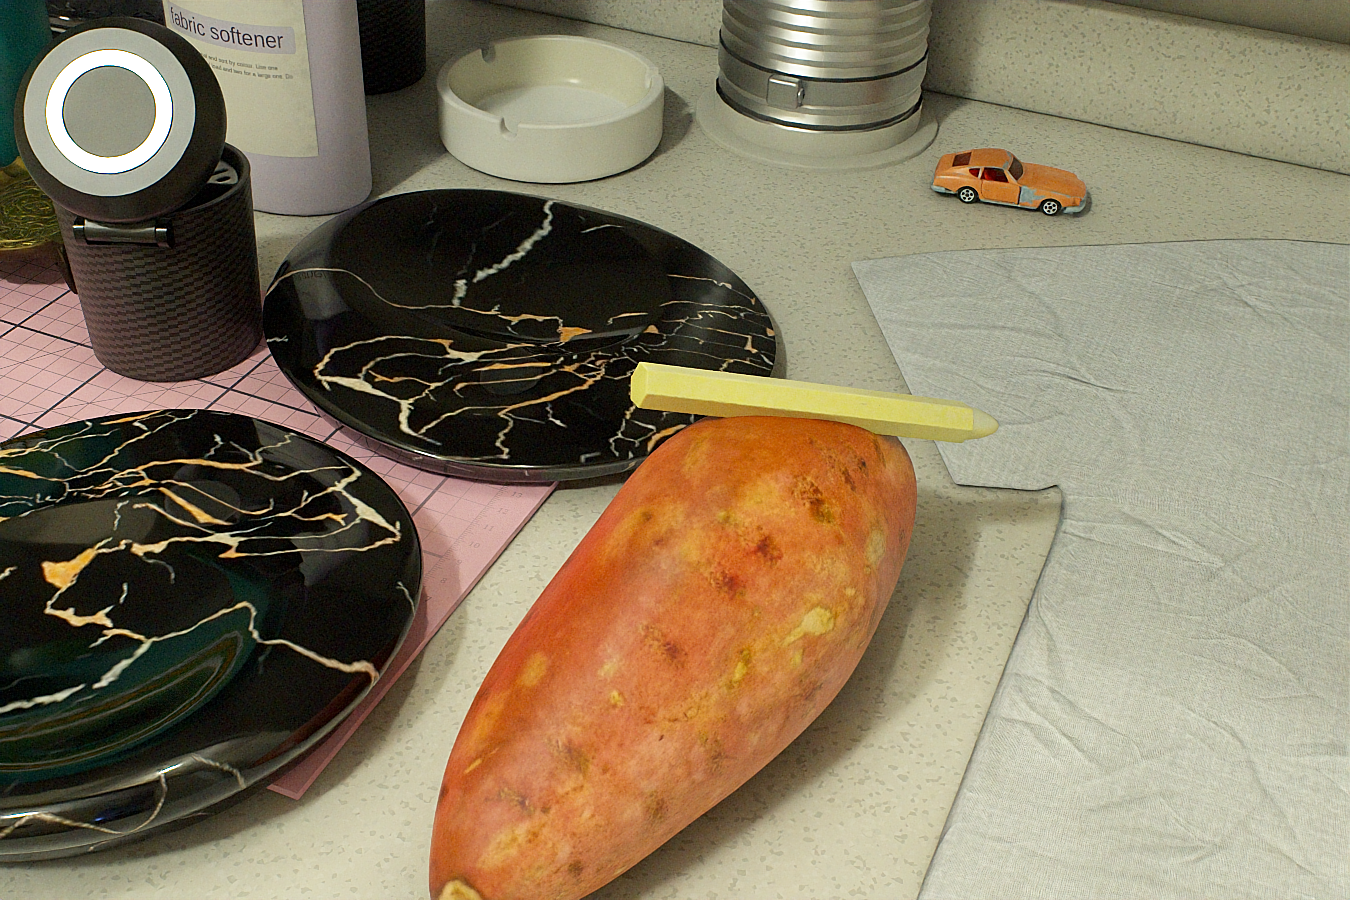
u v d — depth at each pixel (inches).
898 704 18.96
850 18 28.90
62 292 25.50
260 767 16.47
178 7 26.48
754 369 23.84
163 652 18.12
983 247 28.08
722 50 30.81
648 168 30.09
